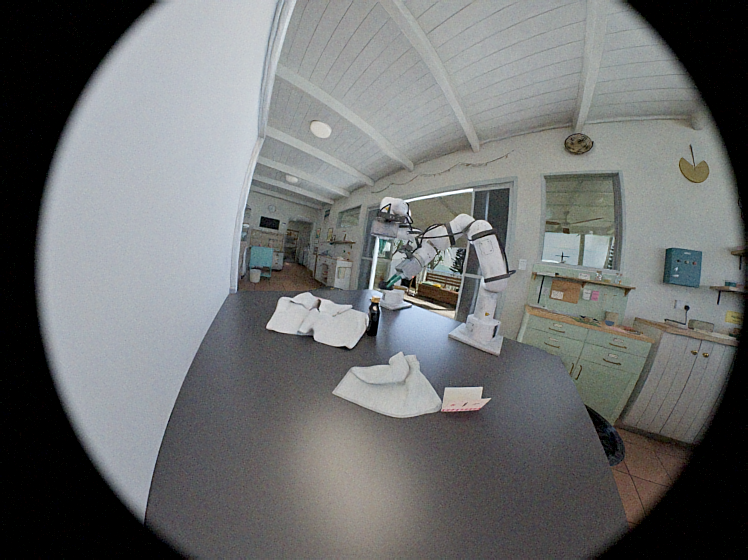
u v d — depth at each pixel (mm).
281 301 536
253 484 72
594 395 553
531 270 1289
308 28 561
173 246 140
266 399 183
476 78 883
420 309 904
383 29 610
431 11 453
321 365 306
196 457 66
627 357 459
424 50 679
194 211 188
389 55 821
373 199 3296
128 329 60
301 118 1585
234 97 181
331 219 4966
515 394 259
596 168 812
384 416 208
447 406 218
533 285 1253
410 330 585
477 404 217
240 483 68
